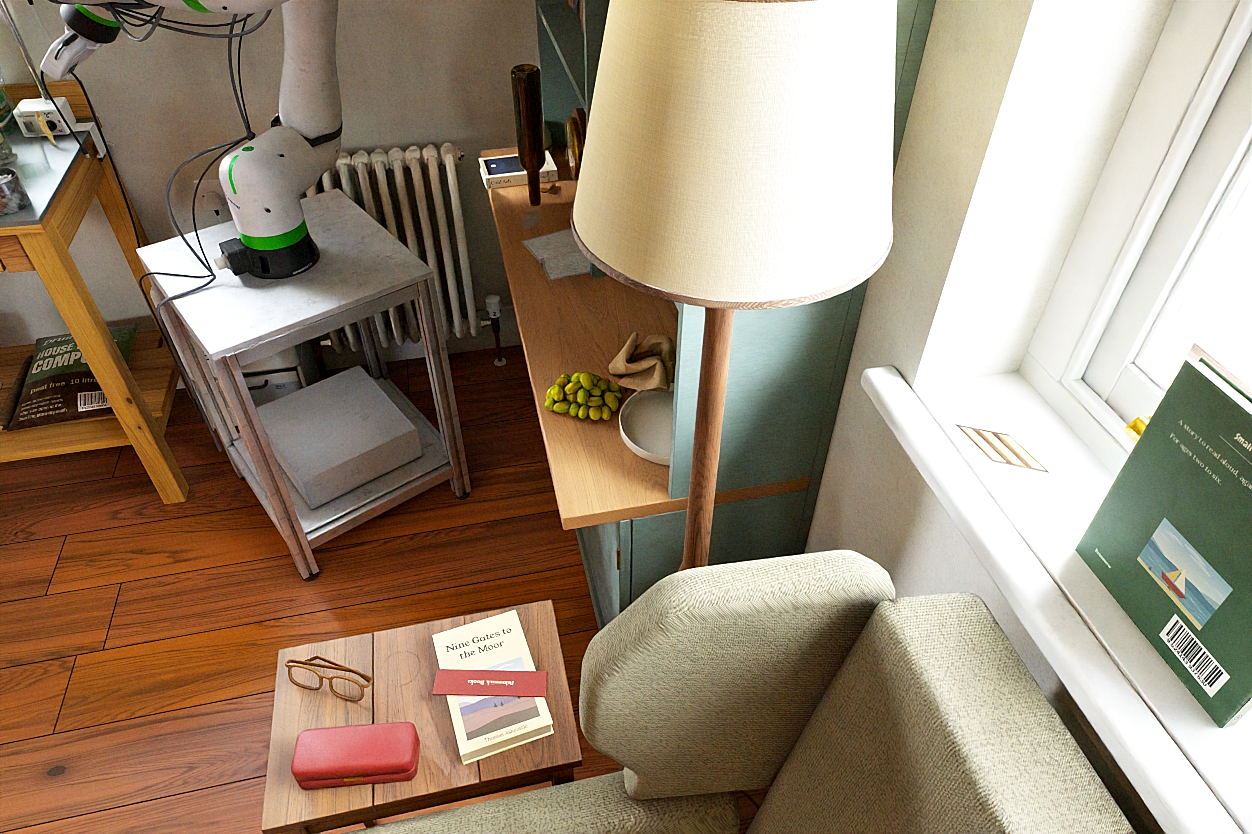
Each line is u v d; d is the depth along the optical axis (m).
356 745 1.113
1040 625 0.775
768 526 1.396
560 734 1.179
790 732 1.003
